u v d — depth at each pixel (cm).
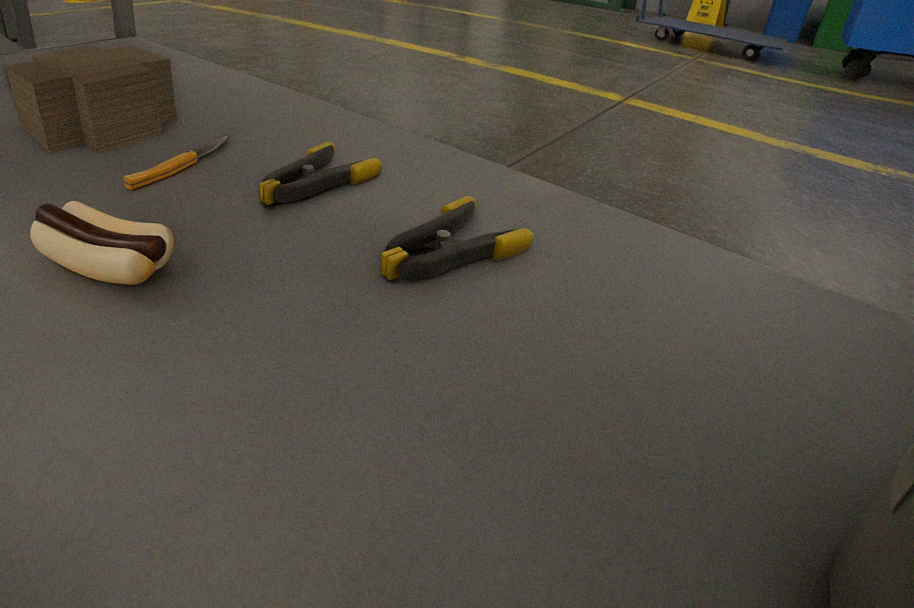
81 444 26.6
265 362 33.9
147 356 33.2
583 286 44.0
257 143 69.3
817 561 23.4
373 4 391.8
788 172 125.6
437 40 259.4
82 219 42.2
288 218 51.7
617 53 269.4
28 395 29.2
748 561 23.1
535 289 43.4
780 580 22.5
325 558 22.5
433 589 21.5
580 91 184.6
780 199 109.4
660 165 123.3
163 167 57.4
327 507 24.8
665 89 200.6
